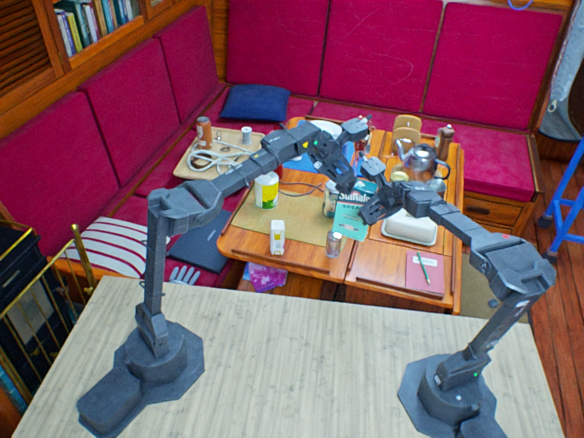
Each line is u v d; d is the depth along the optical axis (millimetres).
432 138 1912
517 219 2332
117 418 969
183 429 986
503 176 2260
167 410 1016
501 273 735
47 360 1390
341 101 2778
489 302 764
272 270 1763
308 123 991
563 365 2003
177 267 1718
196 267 1748
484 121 2616
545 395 1072
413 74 2605
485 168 2298
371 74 2655
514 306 754
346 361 1121
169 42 2283
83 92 1812
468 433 945
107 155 1956
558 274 2402
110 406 962
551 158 3188
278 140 962
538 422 1024
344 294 2255
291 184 1664
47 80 1664
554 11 2375
